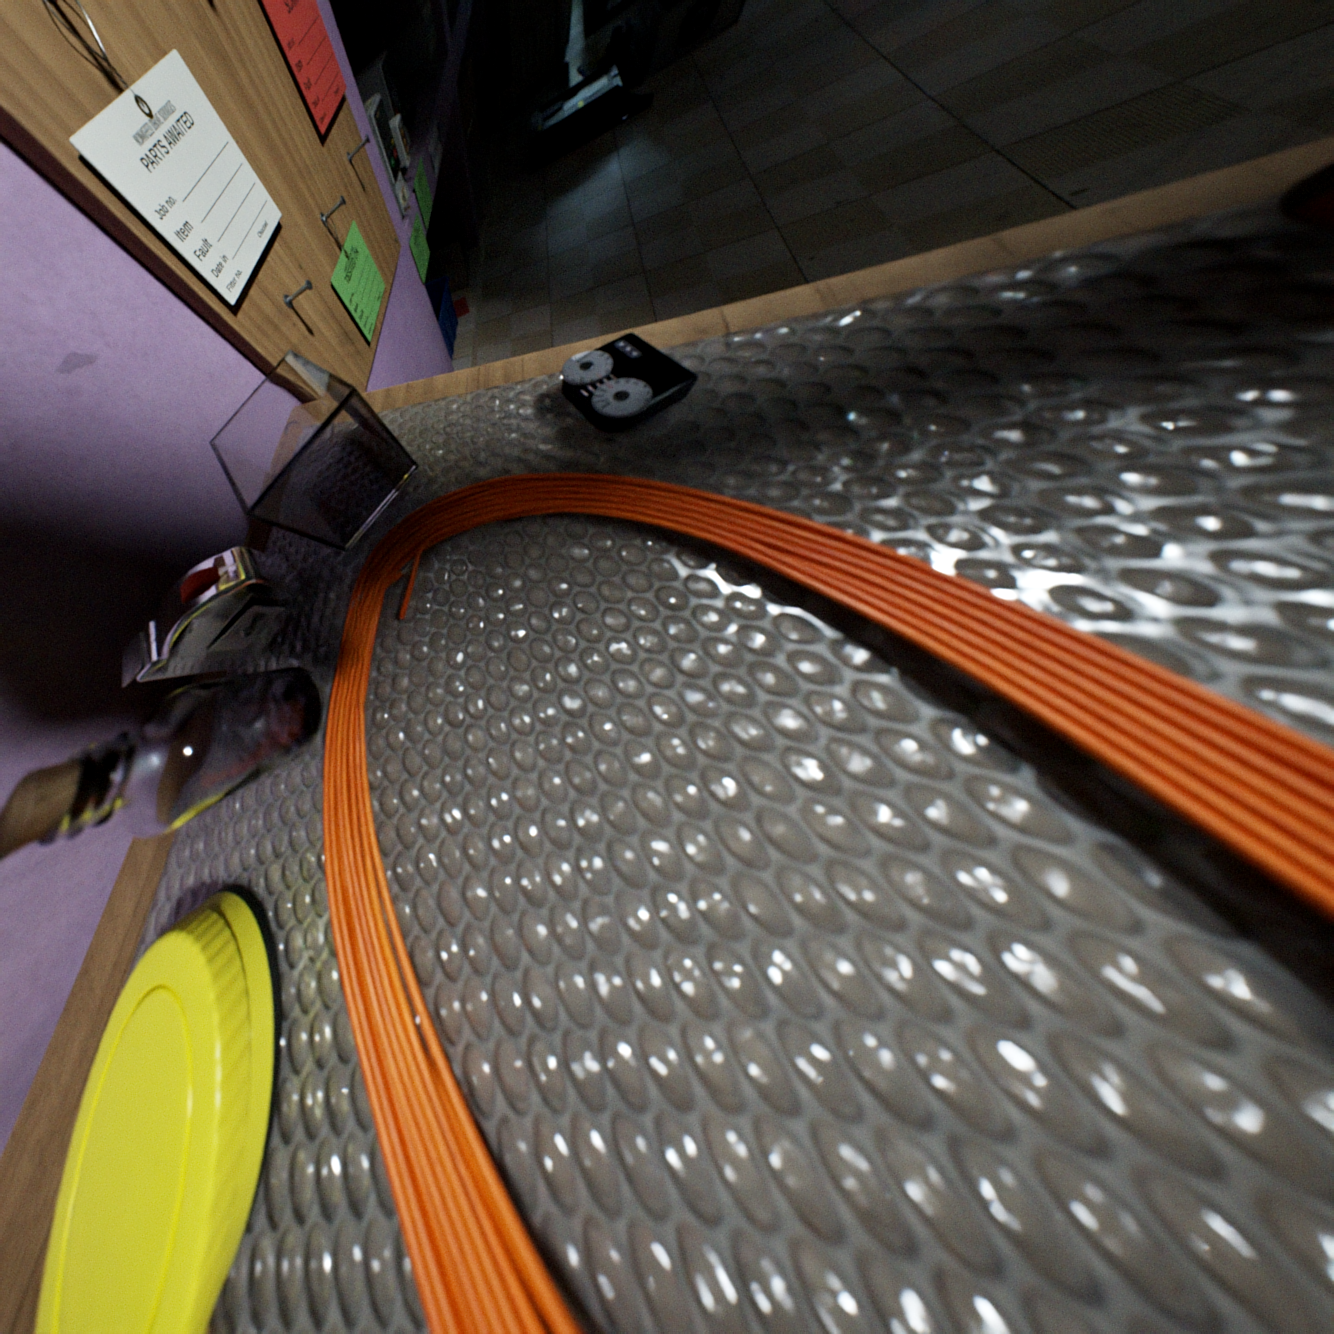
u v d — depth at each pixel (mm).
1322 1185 59
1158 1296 60
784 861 81
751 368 128
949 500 93
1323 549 74
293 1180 100
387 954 99
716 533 102
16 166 154
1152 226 101
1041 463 90
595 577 122
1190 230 98
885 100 937
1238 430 83
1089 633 78
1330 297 87
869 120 933
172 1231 87
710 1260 71
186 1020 103
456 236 1362
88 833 168
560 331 1122
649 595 112
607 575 120
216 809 157
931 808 77
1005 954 69
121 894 163
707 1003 79
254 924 121
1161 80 714
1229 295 91
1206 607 75
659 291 1004
